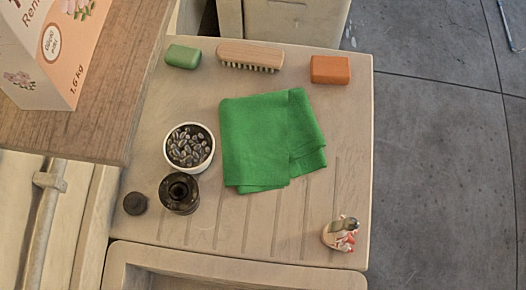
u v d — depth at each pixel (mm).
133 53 417
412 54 2005
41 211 515
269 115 886
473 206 1688
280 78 944
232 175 832
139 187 835
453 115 1869
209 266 775
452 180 1737
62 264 631
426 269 1579
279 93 896
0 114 388
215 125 894
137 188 834
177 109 908
